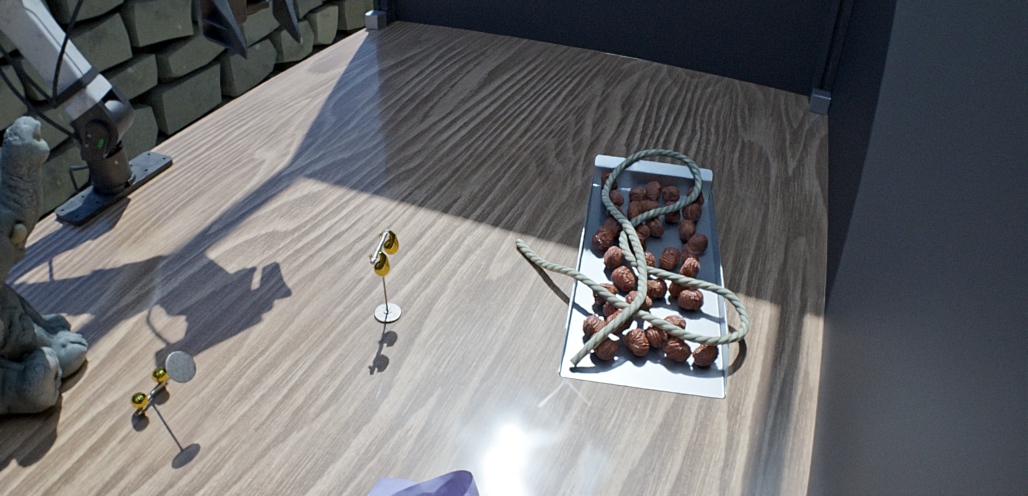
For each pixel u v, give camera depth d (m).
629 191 0.905
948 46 0.427
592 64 1.326
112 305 0.722
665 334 0.677
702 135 1.079
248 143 1.043
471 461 0.570
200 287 0.752
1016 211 0.262
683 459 0.570
